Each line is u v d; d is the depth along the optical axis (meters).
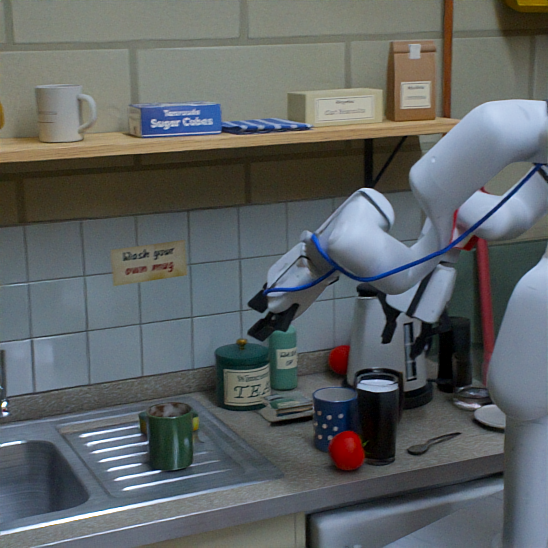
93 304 2.209
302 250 1.791
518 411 1.466
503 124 1.508
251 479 1.878
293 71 2.300
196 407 2.230
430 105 2.273
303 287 1.773
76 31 2.112
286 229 2.350
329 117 2.197
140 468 1.955
